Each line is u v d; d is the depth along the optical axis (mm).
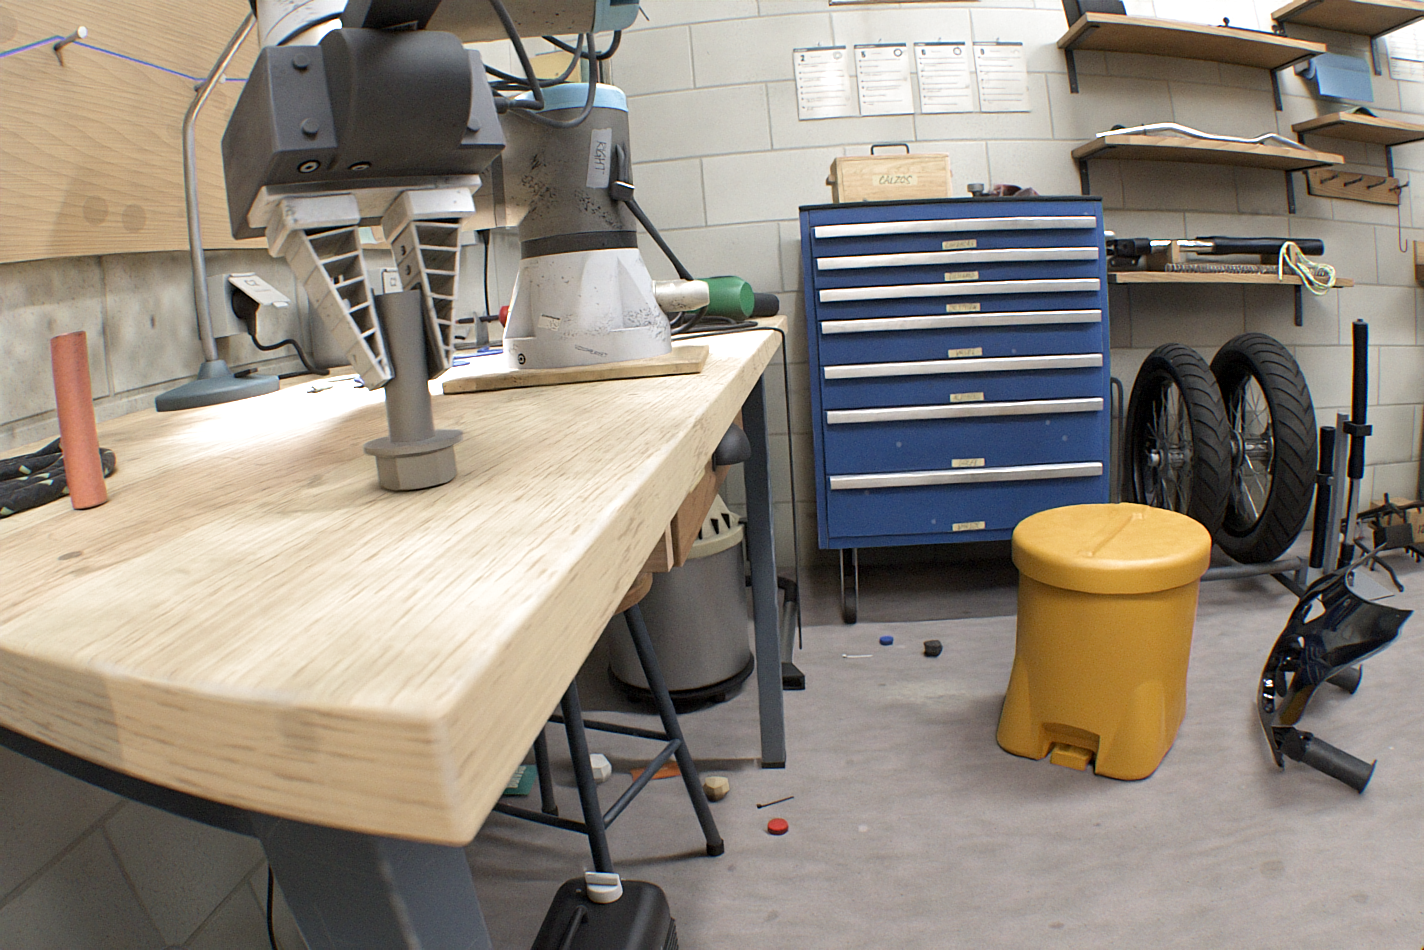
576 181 595
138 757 140
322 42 247
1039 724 1351
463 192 298
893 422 1924
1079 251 1756
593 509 238
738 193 2353
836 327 1875
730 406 528
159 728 137
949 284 1819
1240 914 845
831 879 1145
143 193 754
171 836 745
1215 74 2043
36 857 522
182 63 787
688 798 1401
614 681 1785
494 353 992
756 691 1783
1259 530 1782
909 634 1991
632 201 609
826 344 1912
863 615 2137
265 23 264
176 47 769
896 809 1303
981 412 1863
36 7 525
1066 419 1860
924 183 2001
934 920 1019
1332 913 770
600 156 598
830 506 1985
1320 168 2014
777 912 1084
